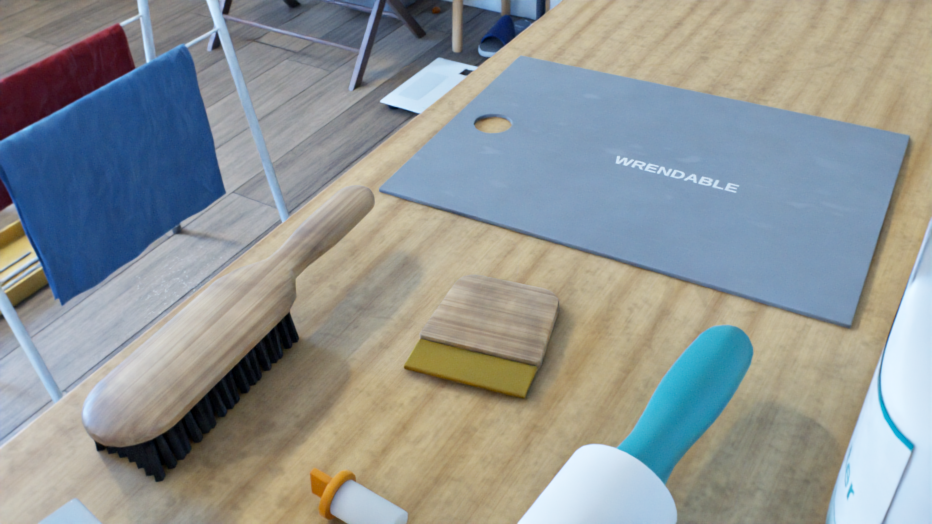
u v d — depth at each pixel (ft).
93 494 1.373
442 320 1.610
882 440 1.022
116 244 5.212
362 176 2.030
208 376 1.414
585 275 1.733
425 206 1.931
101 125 4.856
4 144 4.427
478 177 1.992
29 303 6.311
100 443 1.427
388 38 9.441
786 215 1.843
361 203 1.759
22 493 1.379
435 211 1.915
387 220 1.896
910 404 0.981
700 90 2.282
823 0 2.680
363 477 1.379
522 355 1.534
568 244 1.799
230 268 1.789
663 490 1.176
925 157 2.007
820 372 1.514
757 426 1.429
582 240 1.802
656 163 2.010
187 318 1.512
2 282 6.446
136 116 5.034
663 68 2.381
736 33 2.528
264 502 1.350
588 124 2.152
